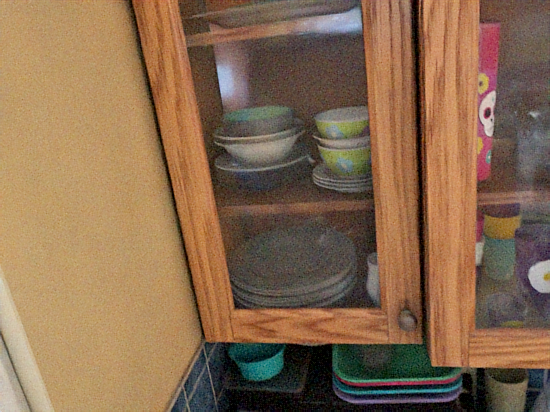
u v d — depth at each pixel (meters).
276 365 0.939
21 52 0.476
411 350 0.970
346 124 0.746
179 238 0.820
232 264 0.947
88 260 0.564
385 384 0.869
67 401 0.513
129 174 0.668
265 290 0.844
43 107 0.503
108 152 0.619
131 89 0.687
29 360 0.466
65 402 0.510
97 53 0.607
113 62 0.644
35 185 0.484
